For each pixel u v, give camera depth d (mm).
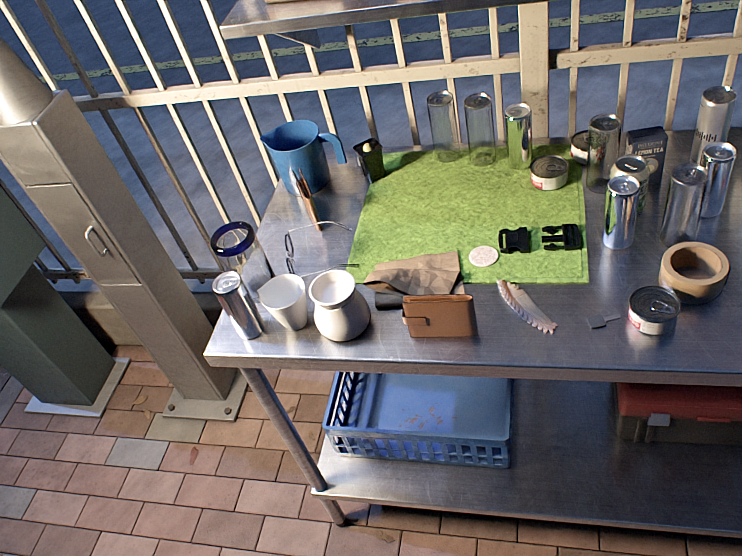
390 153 1463
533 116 1428
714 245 1087
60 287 2415
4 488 2116
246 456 2011
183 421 2157
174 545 1852
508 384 1547
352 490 1600
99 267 1707
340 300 1043
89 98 1653
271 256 1305
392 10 1037
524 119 1234
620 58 1307
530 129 1261
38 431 2258
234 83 1535
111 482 2047
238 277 1089
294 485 1908
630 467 1495
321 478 1586
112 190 1597
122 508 1973
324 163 1401
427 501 1540
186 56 1502
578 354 993
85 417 2258
